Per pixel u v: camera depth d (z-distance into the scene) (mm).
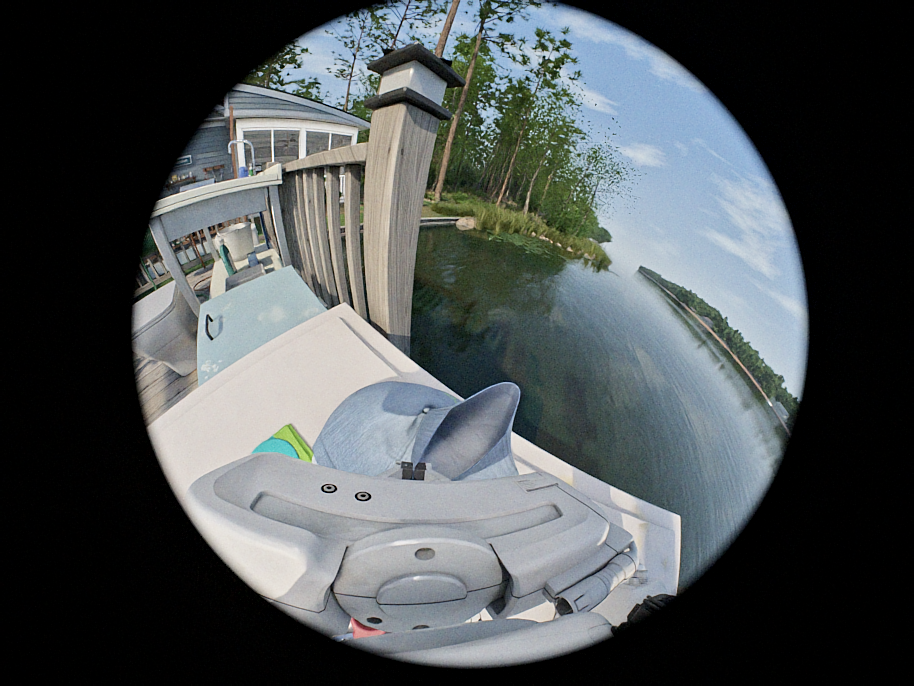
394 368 347
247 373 206
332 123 2878
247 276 692
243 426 149
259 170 955
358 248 434
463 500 73
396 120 159
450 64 114
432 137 216
